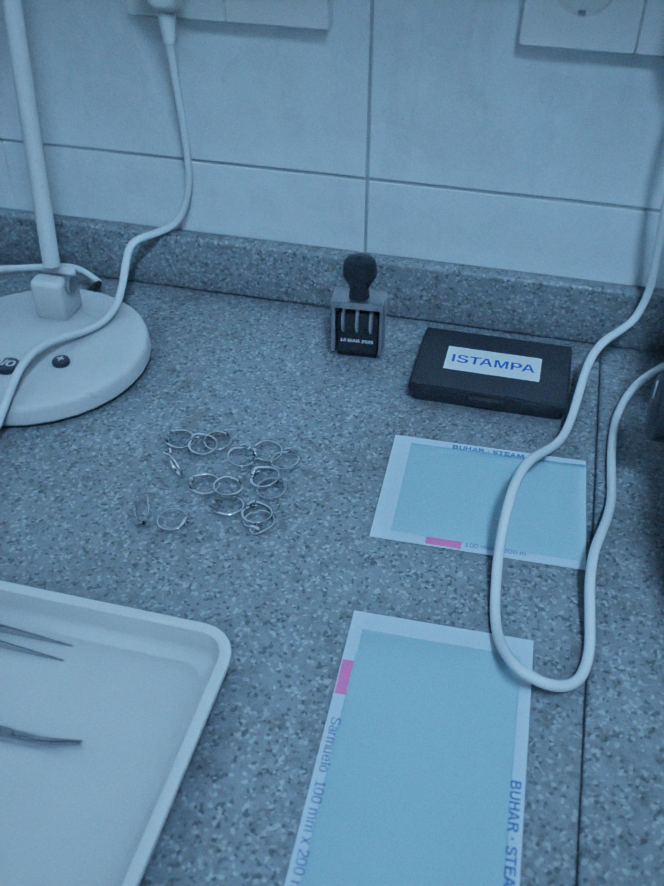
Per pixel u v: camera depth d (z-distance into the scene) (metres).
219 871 0.398
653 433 0.546
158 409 0.654
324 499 0.582
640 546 0.551
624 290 0.689
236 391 0.671
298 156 0.700
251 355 0.707
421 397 0.662
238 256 0.751
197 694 0.464
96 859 0.399
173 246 0.760
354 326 0.687
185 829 0.413
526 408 0.643
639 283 0.696
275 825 0.414
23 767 0.433
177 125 0.708
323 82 0.659
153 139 0.721
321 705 0.464
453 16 0.610
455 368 0.668
